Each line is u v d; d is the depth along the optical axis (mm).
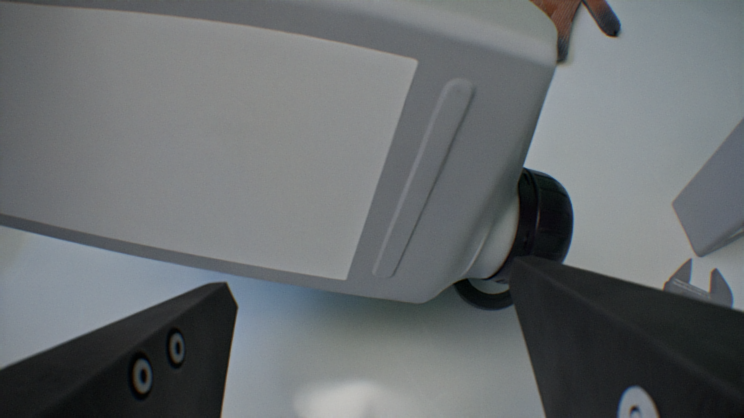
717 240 271
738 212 242
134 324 79
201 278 327
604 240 315
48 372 53
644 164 339
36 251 349
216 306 107
